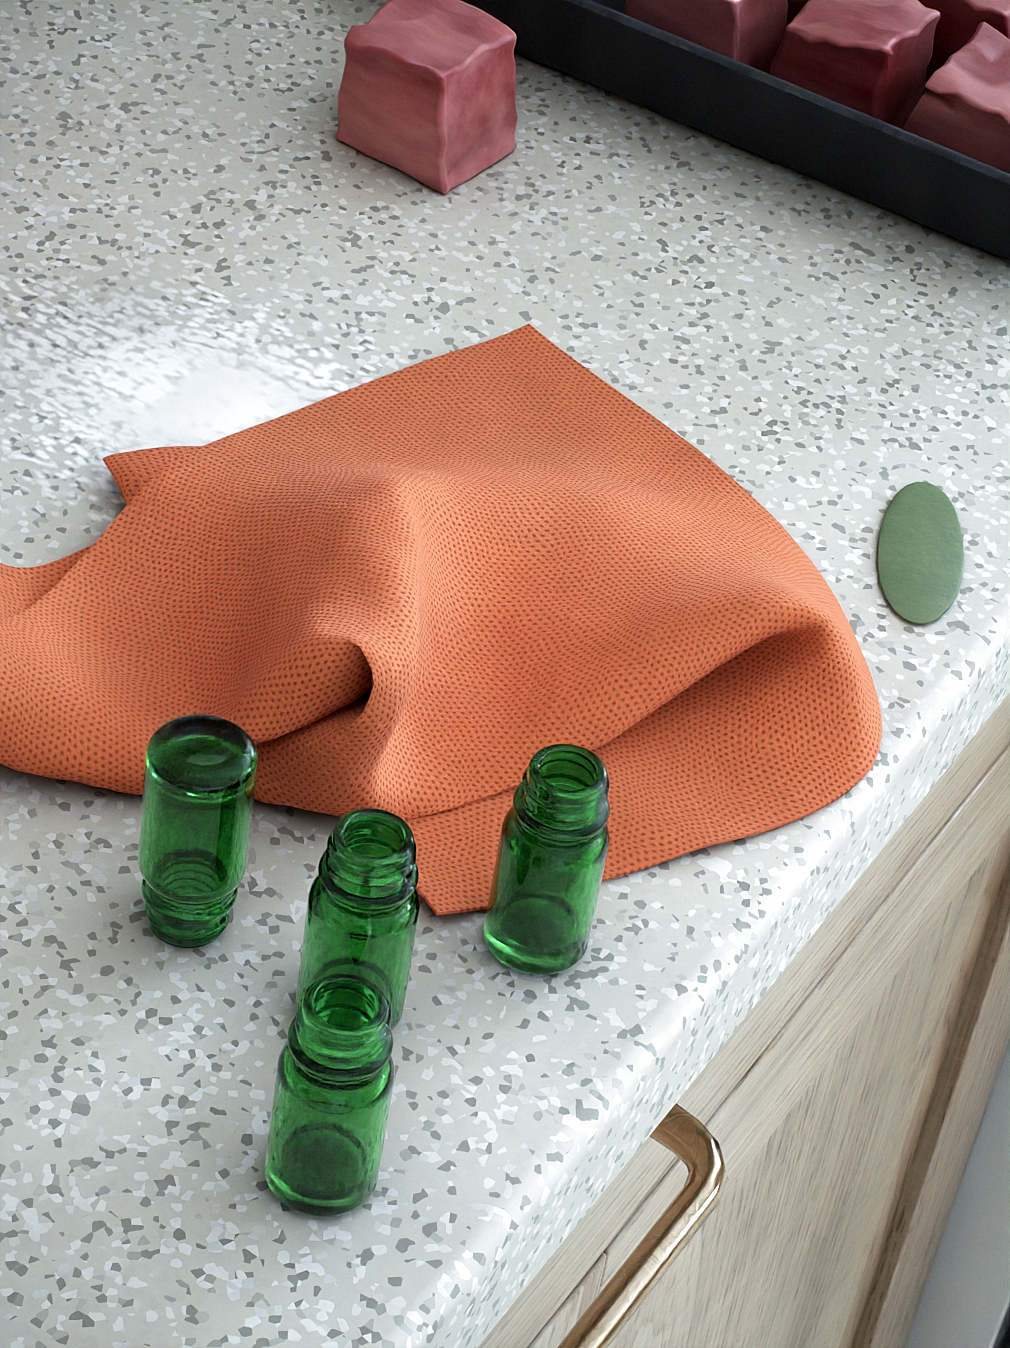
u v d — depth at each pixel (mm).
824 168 933
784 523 829
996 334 900
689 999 709
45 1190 649
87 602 767
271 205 902
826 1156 1150
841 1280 1292
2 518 794
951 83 921
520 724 750
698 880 734
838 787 759
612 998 705
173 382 840
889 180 922
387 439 829
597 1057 692
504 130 930
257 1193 655
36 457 812
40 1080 669
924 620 806
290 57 957
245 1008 690
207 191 903
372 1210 656
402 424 836
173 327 856
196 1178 656
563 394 854
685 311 890
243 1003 691
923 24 942
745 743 763
